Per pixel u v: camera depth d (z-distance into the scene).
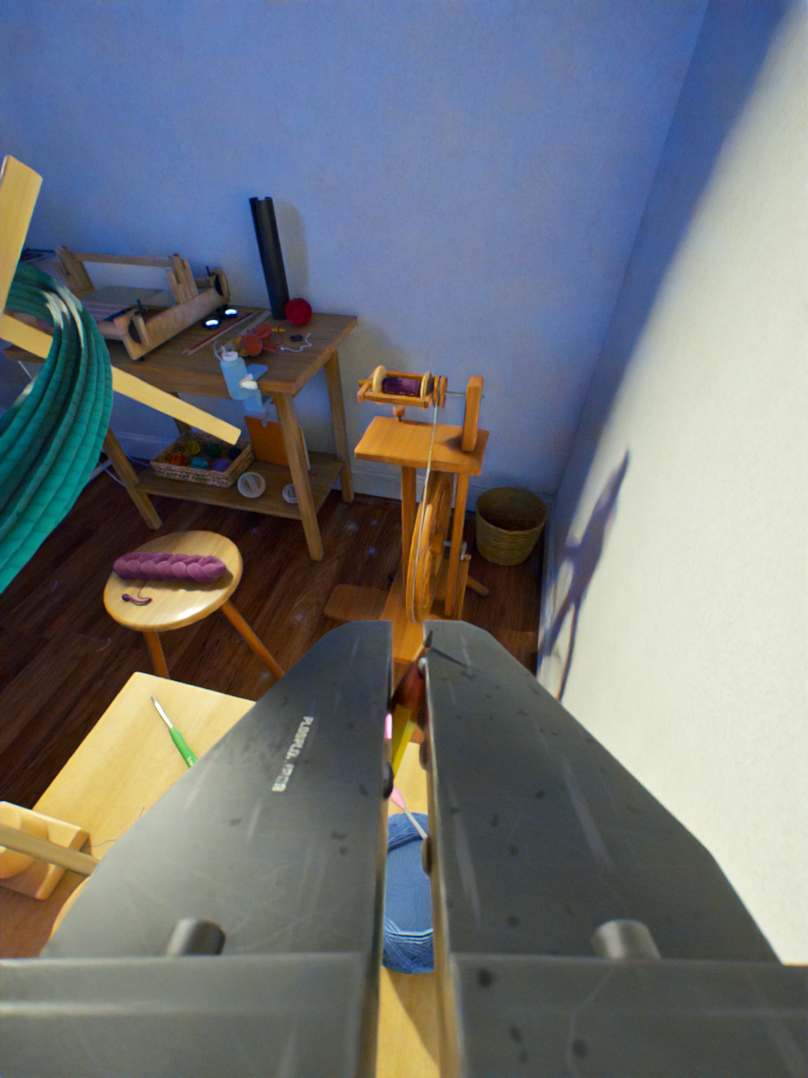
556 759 0.068
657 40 0.909
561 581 1.305
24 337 0.237
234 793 0.063
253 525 1.837
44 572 1.663
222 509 1.909
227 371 1.030
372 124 1.110
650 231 0.994
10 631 1.481
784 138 0.471
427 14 0.962
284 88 1.104
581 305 1.272
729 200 0.586
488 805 0.061
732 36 0.690
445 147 1.106
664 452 0.656
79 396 0.153
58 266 1.303
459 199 1.172
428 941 0.322
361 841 0.056
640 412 0.816
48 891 0.394
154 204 1.367
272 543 1.763
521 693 0.083
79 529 1.827
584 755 0.069
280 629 1.479
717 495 0.475
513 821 0.059
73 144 1.307
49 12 1.114
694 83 0.856
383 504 1.925
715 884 0.051
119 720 0.509
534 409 1.523
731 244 0.555
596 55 0.943
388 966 0.325
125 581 1.035
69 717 1.275
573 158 1.063
